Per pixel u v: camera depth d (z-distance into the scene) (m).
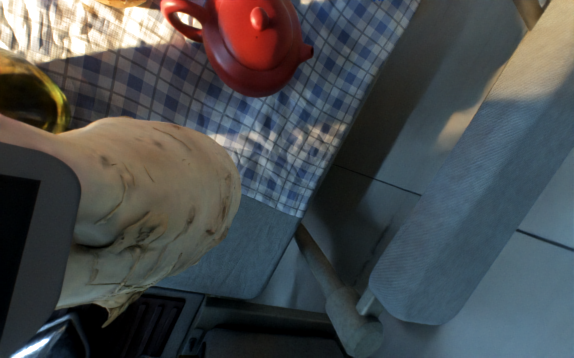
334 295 0.239
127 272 0.058
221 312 0.279
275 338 0.290
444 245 0.144
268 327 0.314
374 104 0.593
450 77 0.394
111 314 0.076
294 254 0.663
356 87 0.232
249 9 0.130
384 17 0.217
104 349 0.256
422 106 0.428
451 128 0.351
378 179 0.459
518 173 0.143
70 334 0.219
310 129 0.231
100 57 0.161
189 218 0.063
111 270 0.053
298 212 0.259
